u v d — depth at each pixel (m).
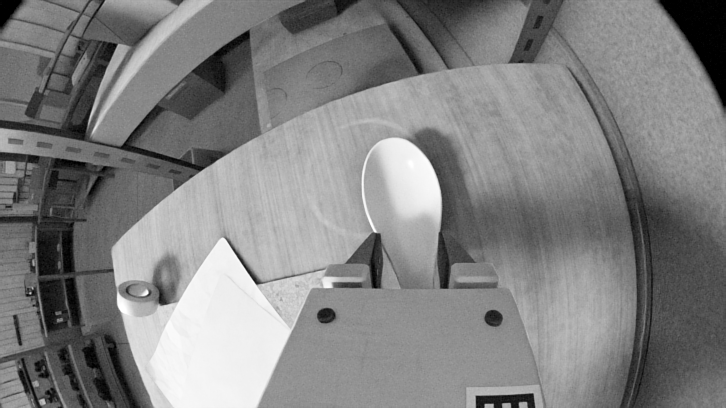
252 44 0.533
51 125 0.676
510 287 0.133
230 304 0.196
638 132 0.058
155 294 0.228
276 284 0.180
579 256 0.114
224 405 0.214
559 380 0.121
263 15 0.096
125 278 0.274
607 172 0.096
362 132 0.155
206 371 0.216
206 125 1.256
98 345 1.922
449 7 0.220
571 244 0.115
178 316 0.224
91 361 1.997
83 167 1.920
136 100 0.120
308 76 0.459
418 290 0.082
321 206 0.168
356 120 0.155
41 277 0.884
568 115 0.102
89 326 2.490
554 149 0.112
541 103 0.109
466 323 0.066
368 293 0.085
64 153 0.109
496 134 0.126
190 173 0.281
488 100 0.124
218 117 1.221
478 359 0.055
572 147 0.106
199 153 1.049
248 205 0.188
